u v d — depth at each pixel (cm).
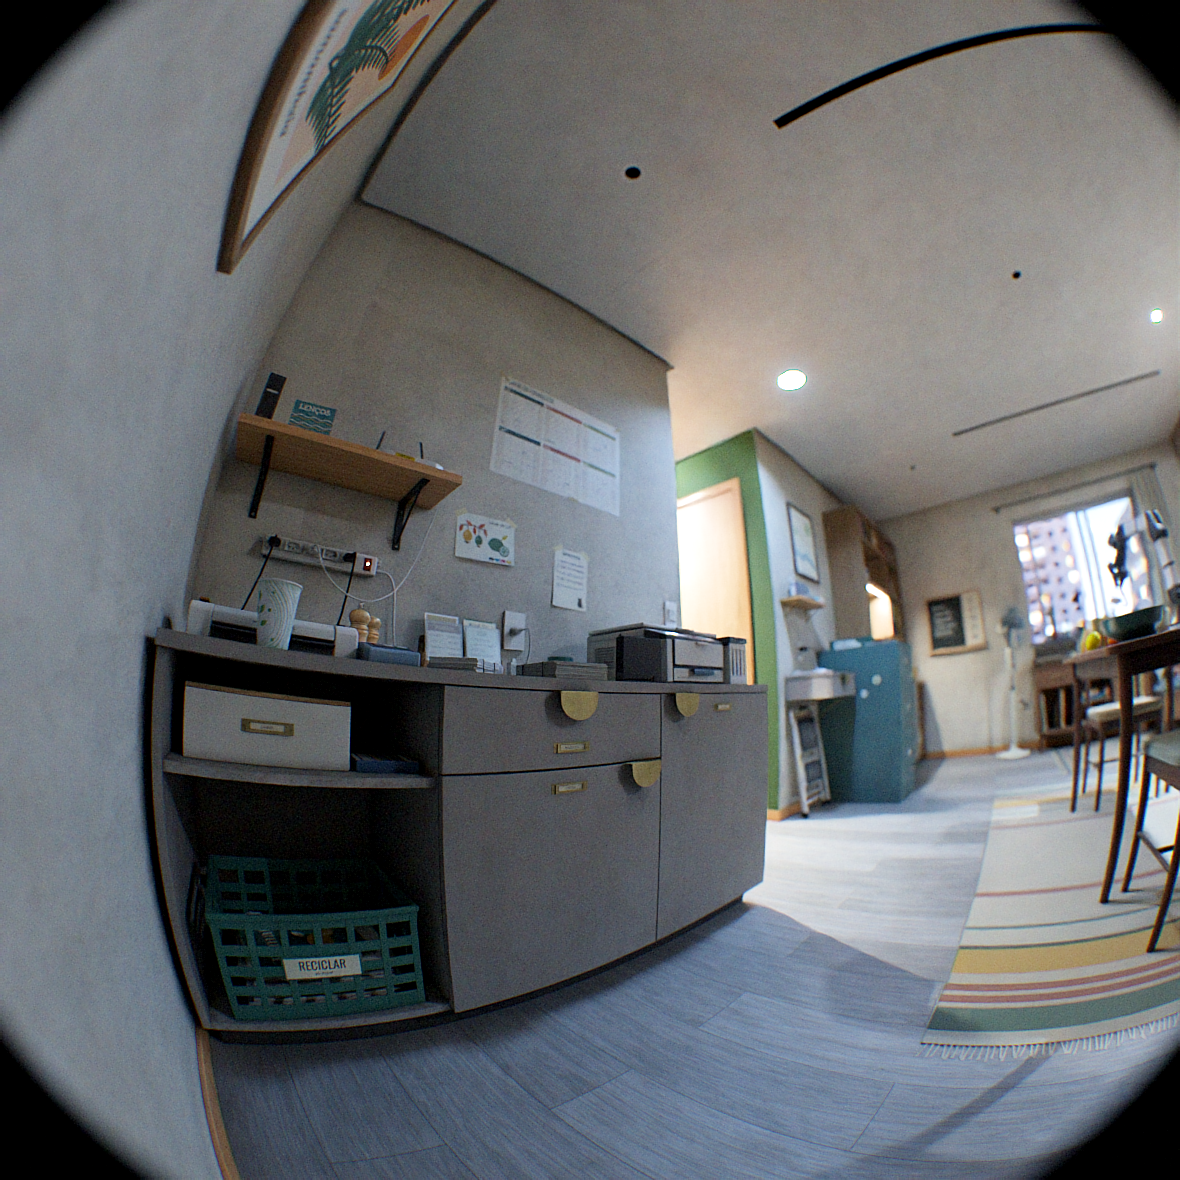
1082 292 113.3
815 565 321.5
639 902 95.2
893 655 252.0
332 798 97.6
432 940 69.3
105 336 16.9
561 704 93.3
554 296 192.5
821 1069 43.0
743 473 299.2
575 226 152.8
